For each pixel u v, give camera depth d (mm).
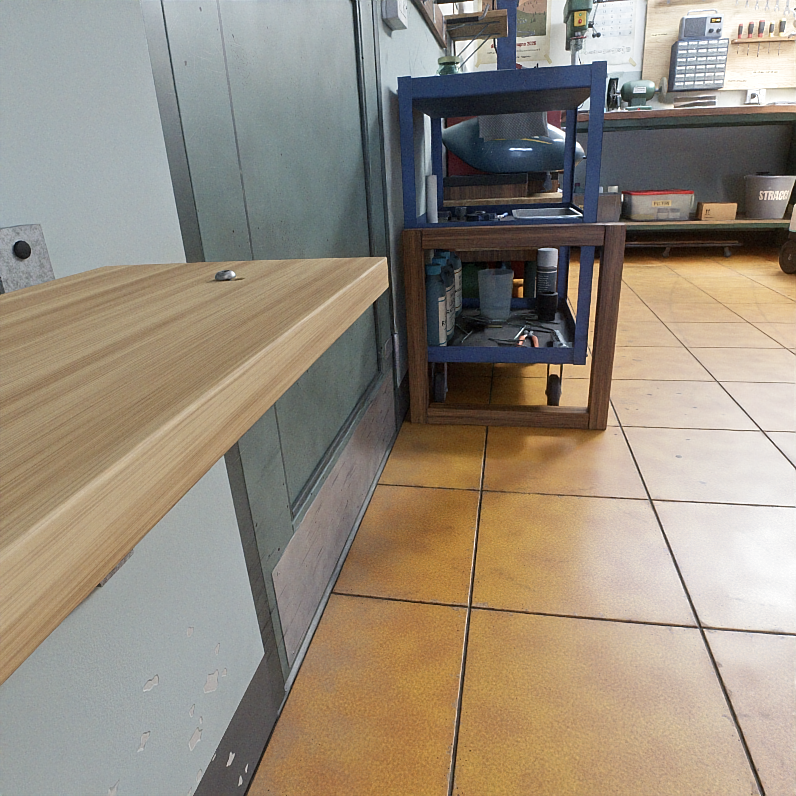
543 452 1281
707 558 910
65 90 331
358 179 1044
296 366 182
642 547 948
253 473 615
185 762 481
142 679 421
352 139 996
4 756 298
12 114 295
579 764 607
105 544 95
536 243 1226
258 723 632
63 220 335
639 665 725
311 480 814
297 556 750
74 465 98
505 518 1051
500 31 2309
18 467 98
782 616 782
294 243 742
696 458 1213
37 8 306
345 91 946
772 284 2753
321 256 851
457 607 845
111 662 387
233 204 552
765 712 646
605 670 721
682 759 602
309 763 627
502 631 796
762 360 1756
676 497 1080
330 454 896
